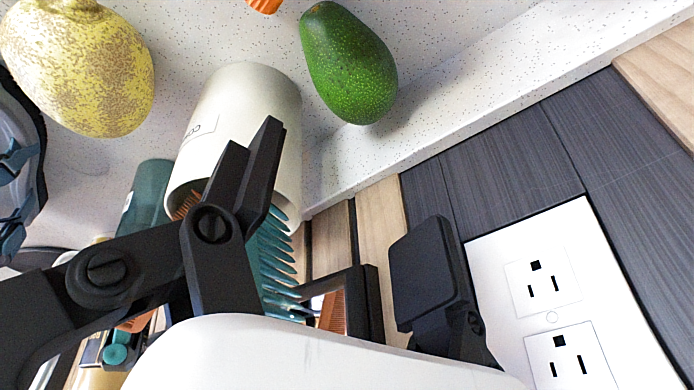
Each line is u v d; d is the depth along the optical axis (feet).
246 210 0.233
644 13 0.509
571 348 0.436
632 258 0.437
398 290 0.424
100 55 0.519
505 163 0.645
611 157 0.508
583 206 0.505
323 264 0.849
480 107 0.674
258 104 0.684
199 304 0.179
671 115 0.454
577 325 0.443
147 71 0.618
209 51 0.725
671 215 0.424
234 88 0.694
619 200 0.477
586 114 0.564
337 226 0.870
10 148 0.773
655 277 0.411
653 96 0.480
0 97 0.696
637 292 0.419
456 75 0.755
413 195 0.771
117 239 0.181
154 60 0.724
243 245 0.220
